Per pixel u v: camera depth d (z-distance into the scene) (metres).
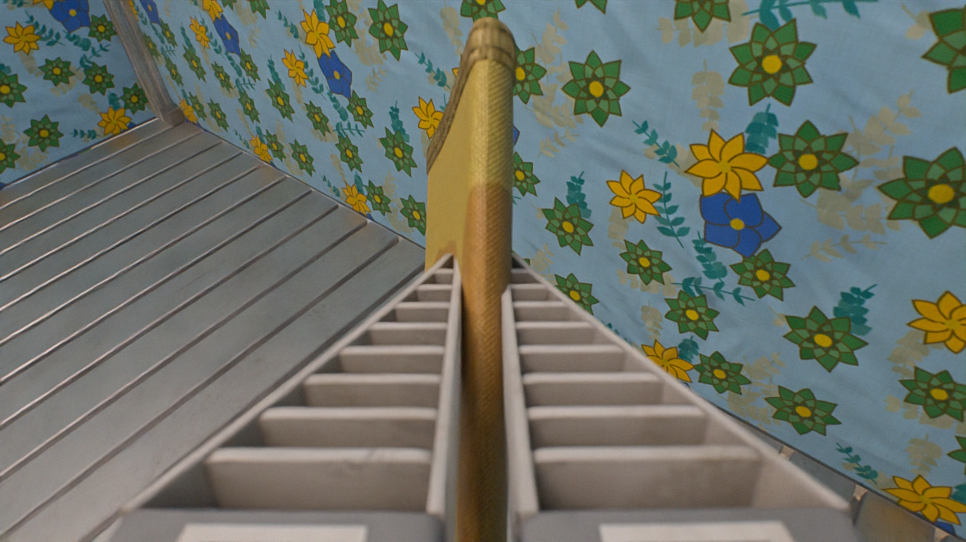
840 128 0.322
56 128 0.896
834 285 0.379
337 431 0.072
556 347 0.087
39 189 0.864
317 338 0.613
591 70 0.409
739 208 0.394
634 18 0.366
